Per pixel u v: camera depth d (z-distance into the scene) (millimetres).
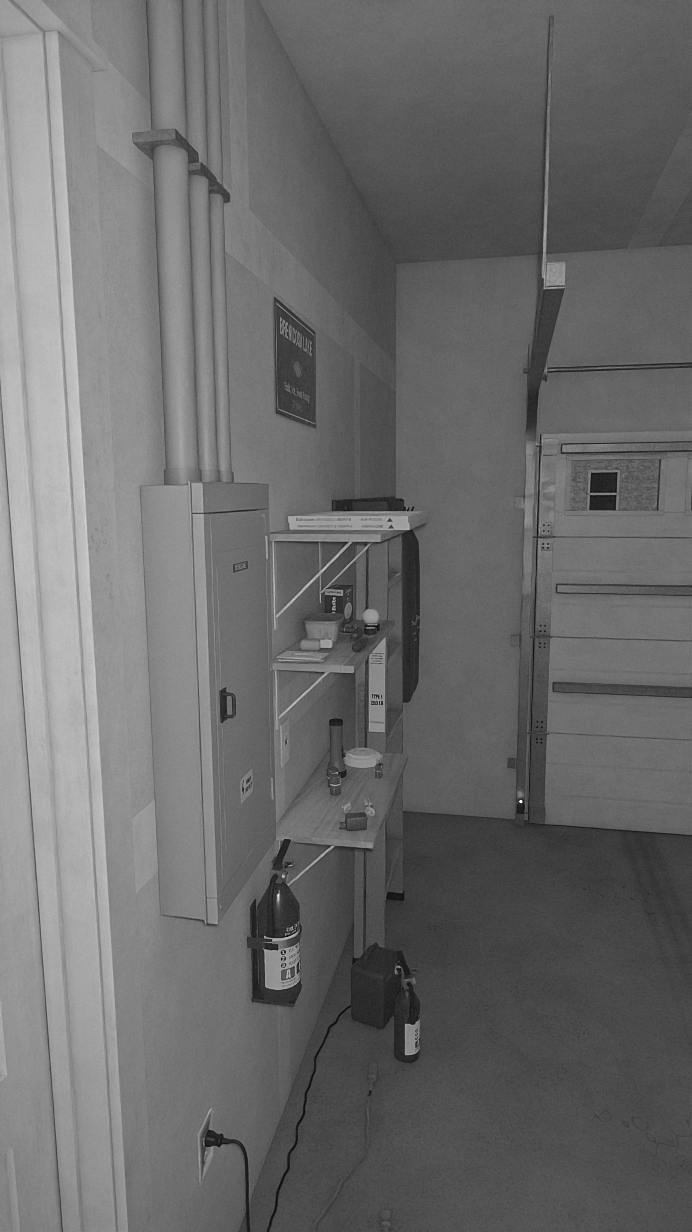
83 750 1221
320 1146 2269
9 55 1075
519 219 3495
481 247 3896
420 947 3251
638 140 2709
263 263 2004
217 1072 1829
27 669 1205
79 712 1212
